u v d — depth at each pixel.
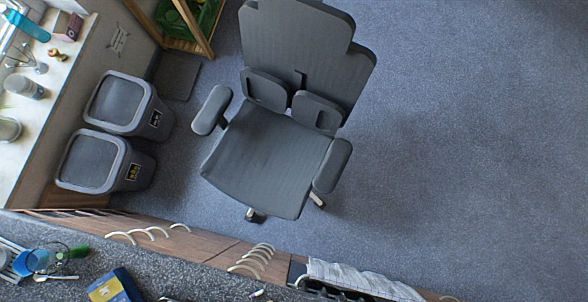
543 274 1.805
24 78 1.342
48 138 1.446
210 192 1.923
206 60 2.136
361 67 1.047
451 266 1.817
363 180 1.937
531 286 1.790
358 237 1.857
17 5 1.394
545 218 1.880
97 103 1.532
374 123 2.025
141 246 1.049
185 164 1.965
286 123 1.520
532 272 1.808
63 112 1.491
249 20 1.093
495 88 2.081
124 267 0.926
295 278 1.164
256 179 1.454
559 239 1.851
